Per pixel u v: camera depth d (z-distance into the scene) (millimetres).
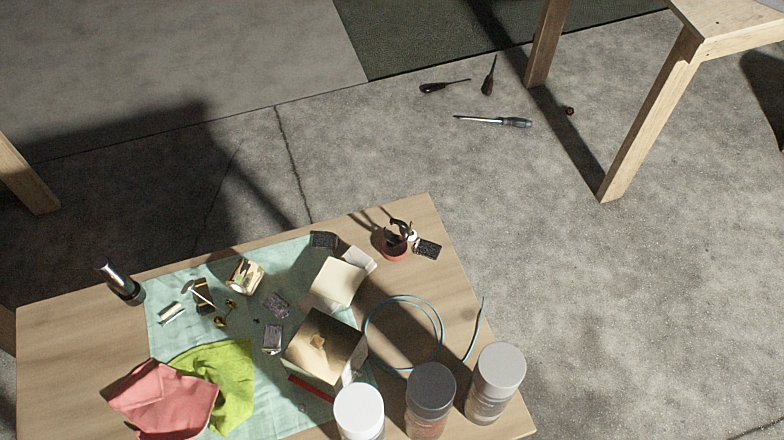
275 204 2120
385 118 2337
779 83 2432
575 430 1699
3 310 1511
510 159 2226
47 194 2030
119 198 2136
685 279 1955
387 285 1083
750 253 2007
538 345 1835
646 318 1882
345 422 747
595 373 1788
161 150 2254
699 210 2101
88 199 2134
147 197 2138
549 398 1748
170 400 966
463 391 979
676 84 1634
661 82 1626
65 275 1970
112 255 2010
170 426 936
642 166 2206
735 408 1731
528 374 1787
